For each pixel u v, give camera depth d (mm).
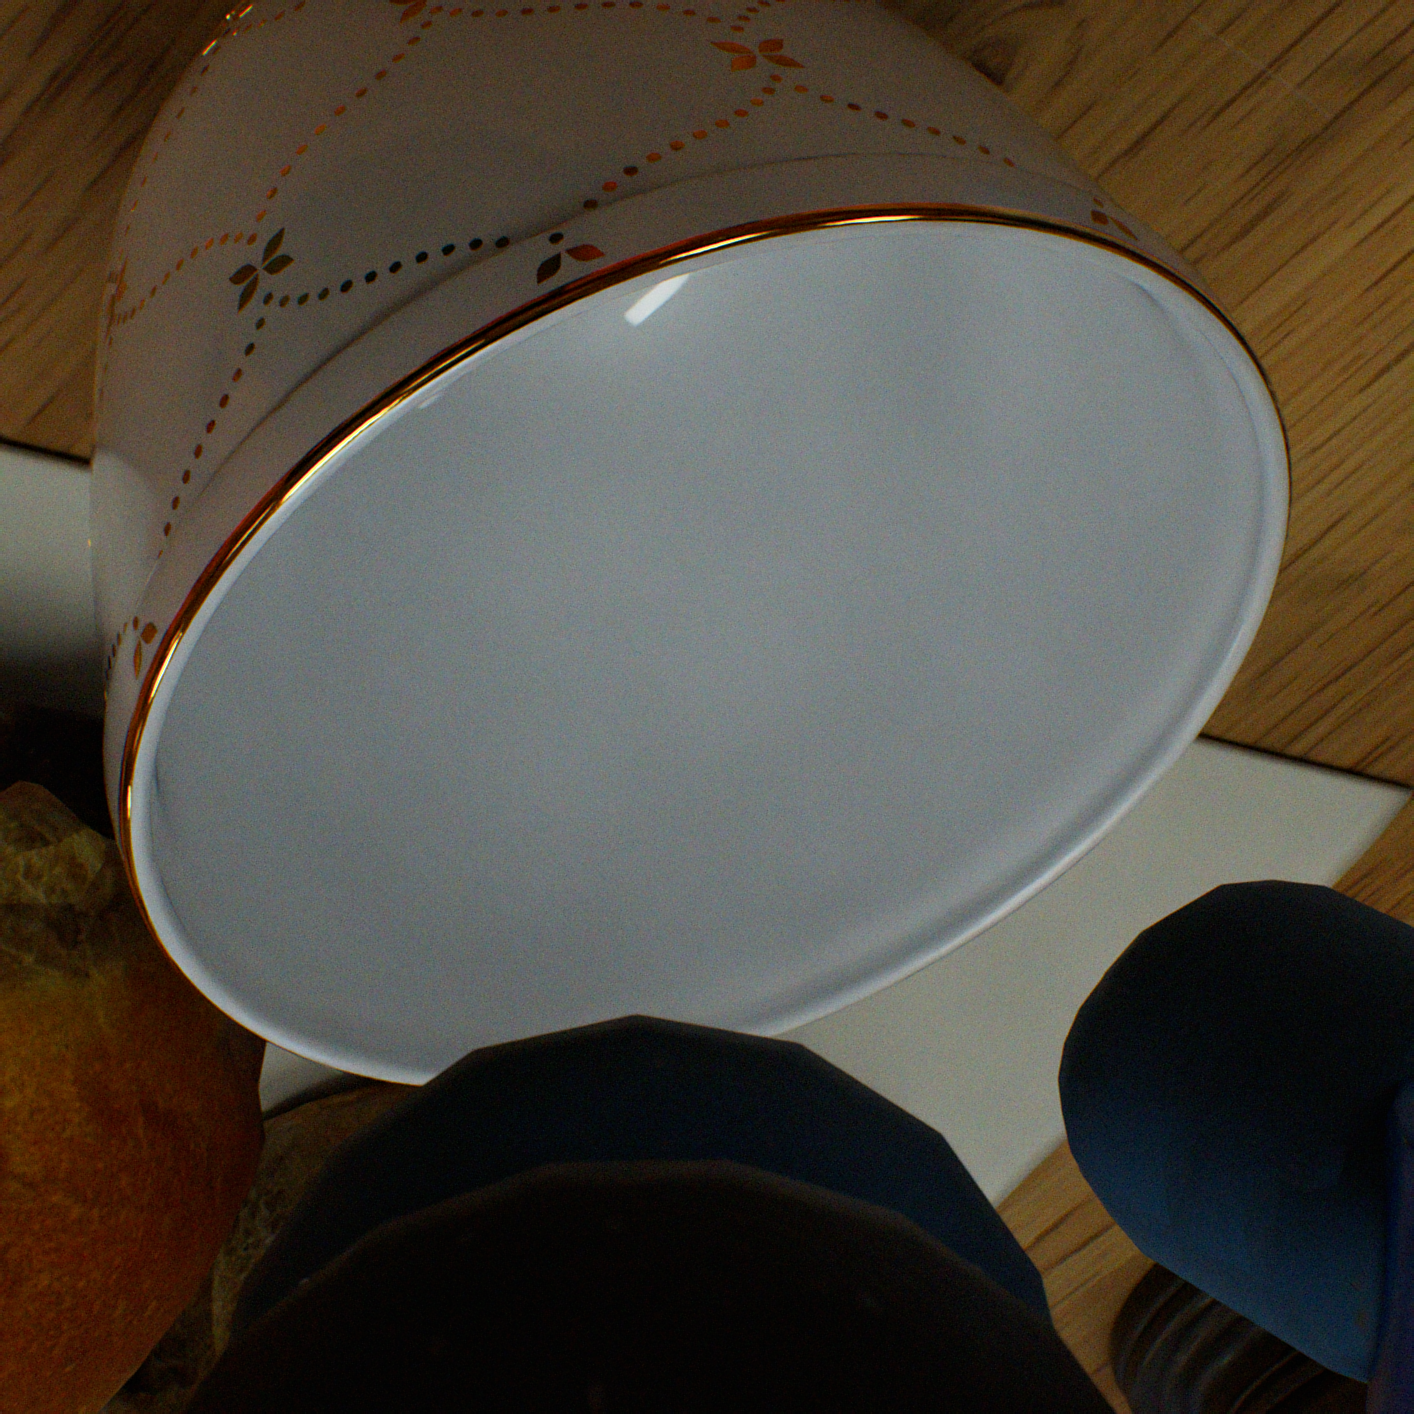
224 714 263
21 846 293
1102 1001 162
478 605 289
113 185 282
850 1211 55
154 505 222
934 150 218
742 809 282
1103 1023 161
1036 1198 476
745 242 205
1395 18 322
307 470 207
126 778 222
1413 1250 144
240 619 271
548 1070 76
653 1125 74
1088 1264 498
